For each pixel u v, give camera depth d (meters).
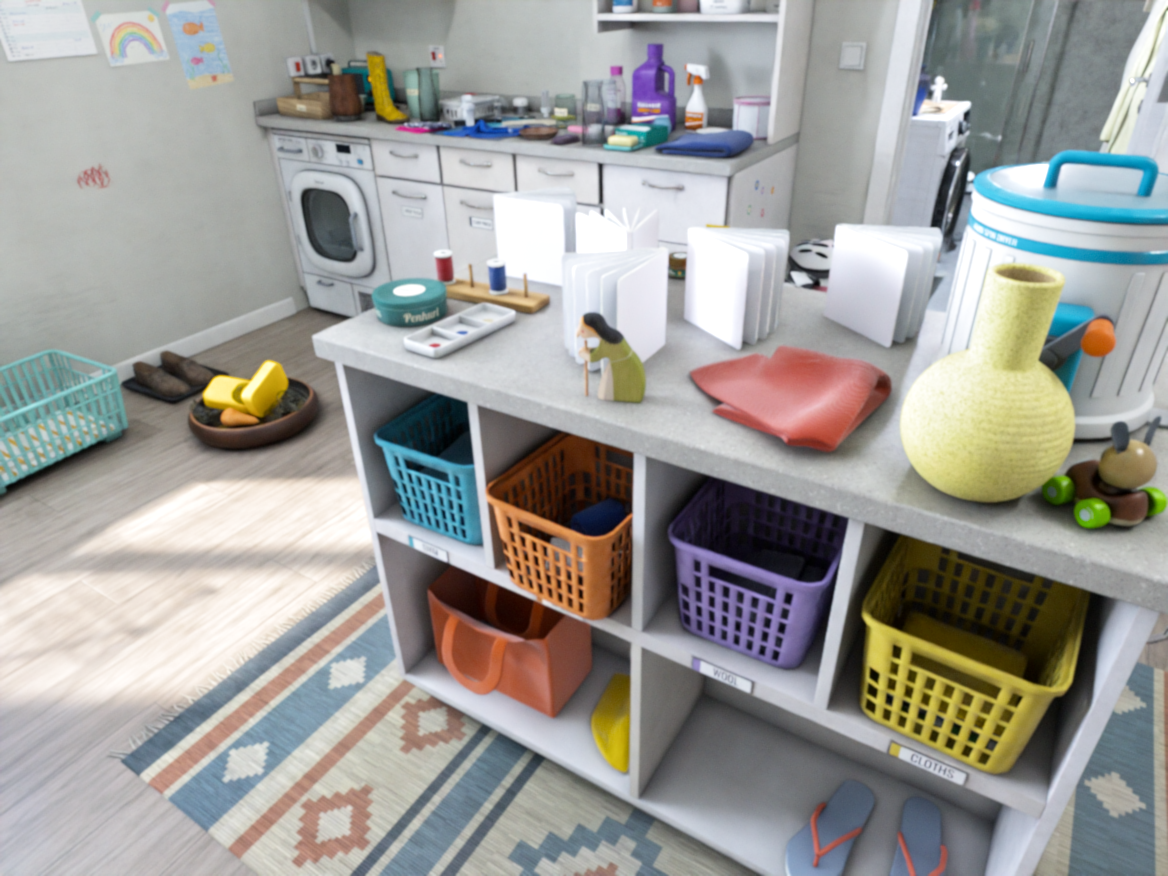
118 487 2.543
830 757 1.486
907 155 3.453
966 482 0.800
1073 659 0.892
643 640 1.205
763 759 1.485
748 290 1.178
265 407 2.816
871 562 1.067
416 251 3.283
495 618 1.664
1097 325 0.775
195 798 1.559
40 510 2.439
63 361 2.873
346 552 2.230
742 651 1.149
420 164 3.055
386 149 3.115
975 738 1.005
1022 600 1.094
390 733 1.685
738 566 1.054
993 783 0.968
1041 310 0.739
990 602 1.123
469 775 1.592
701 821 1.379
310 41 3.537
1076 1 4.859
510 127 3.020
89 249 2.981
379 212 3.322
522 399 1.079
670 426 0.996
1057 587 1.058
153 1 2.945
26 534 2.333
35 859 1.461
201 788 1.578
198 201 3.299
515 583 1.285
